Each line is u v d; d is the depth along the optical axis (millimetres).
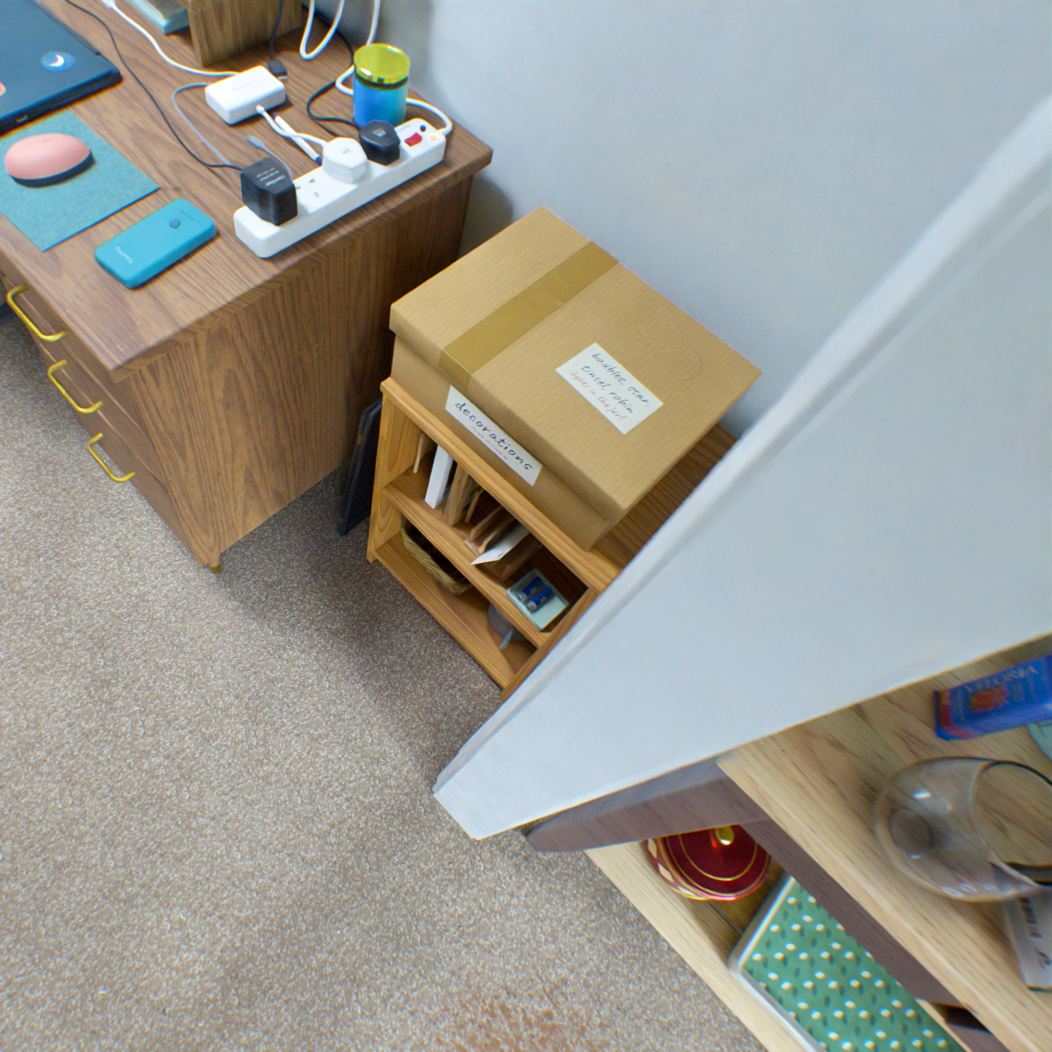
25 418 1606
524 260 940
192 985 1159
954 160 668
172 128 988
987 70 614
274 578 1490
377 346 1235
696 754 512
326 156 908
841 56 686
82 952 1166
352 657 1431
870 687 345
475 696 1418
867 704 580
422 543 1489
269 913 1216
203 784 1299
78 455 1577
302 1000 1164
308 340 1072
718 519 349
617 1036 1181
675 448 826
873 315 257
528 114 995
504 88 999
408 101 1060
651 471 809
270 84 1010
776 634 366
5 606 1411
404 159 958
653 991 1215
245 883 1233
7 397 1626
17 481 1535
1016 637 272
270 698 1380
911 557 280
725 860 1041
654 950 1244
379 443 1139
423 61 1078
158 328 834
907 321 235
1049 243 192
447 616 1430
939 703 574
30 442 1580
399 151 946
